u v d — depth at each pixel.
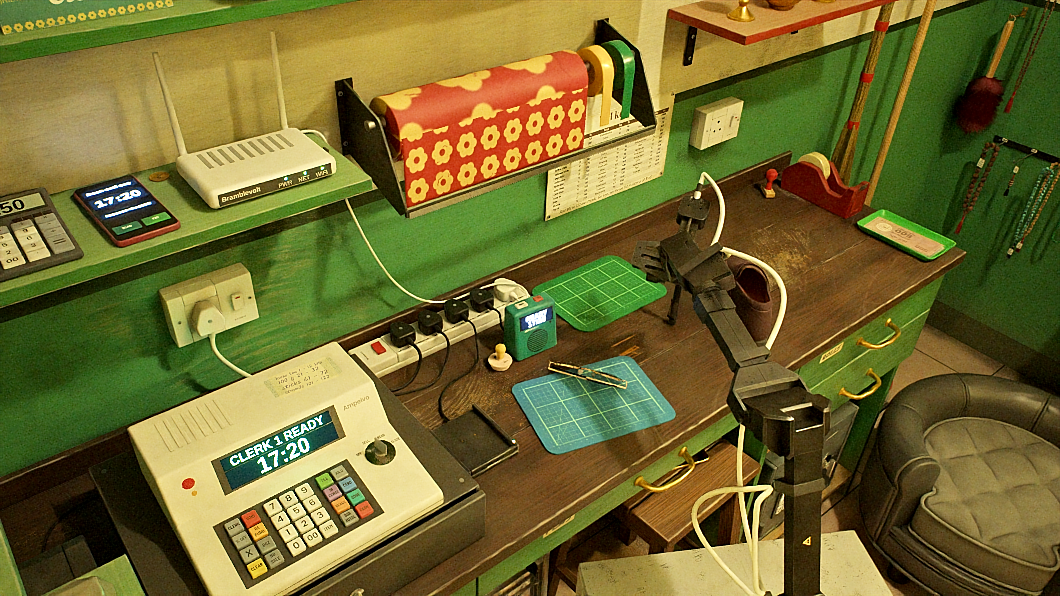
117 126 1.029
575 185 1.638
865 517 2.157
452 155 1.224
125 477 1.102
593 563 1.295
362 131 1.198
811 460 0.991
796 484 0.993
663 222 1.883
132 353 1.197
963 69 2.559
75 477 1.219
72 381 1.159
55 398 1.155
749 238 1.846
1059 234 2.569
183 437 1.041
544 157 1.352
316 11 1.122
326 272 1.352
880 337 1.814
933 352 2.903
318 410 1.096
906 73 2.147
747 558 1.313
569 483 1.248
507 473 1.259
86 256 0.906
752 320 1.484
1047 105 2.468
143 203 0.984
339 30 1.157
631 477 1.354
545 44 1.414
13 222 0.931
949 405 2.182
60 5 0.771
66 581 0.960
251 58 1.096
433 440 1.177
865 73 2.020
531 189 1.569
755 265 1.596
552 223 1.658
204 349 1.273
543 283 1.668
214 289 1.190
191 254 1.180
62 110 0.981
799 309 1.633
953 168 2.759
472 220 1.509
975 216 2.757
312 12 1.119
